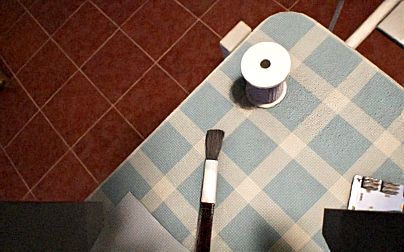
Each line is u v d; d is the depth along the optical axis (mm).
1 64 1449
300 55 229
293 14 238
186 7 1282
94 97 1288
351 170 205
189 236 219
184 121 238
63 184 1236
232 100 233
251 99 226
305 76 225
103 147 1231
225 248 212
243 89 233
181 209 224
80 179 1224
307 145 214
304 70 226
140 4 1336
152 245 222
